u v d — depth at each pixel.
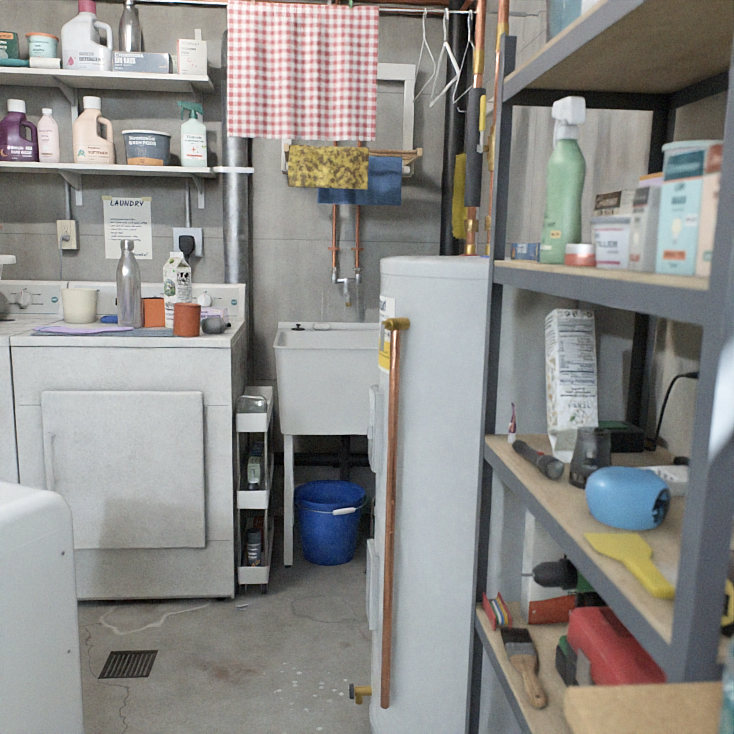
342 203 2.754
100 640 2.192
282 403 2.576
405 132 2.919
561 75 1.189
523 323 1.445
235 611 2.382
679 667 0.656
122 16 2.685
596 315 1.679
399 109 2.961
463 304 1.438
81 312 2.572
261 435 3.160
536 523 1.342
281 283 3.048
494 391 1.389
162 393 2.248
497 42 1.454
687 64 1.102
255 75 1.966
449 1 2.860
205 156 2.744
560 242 1.065
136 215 2.946
